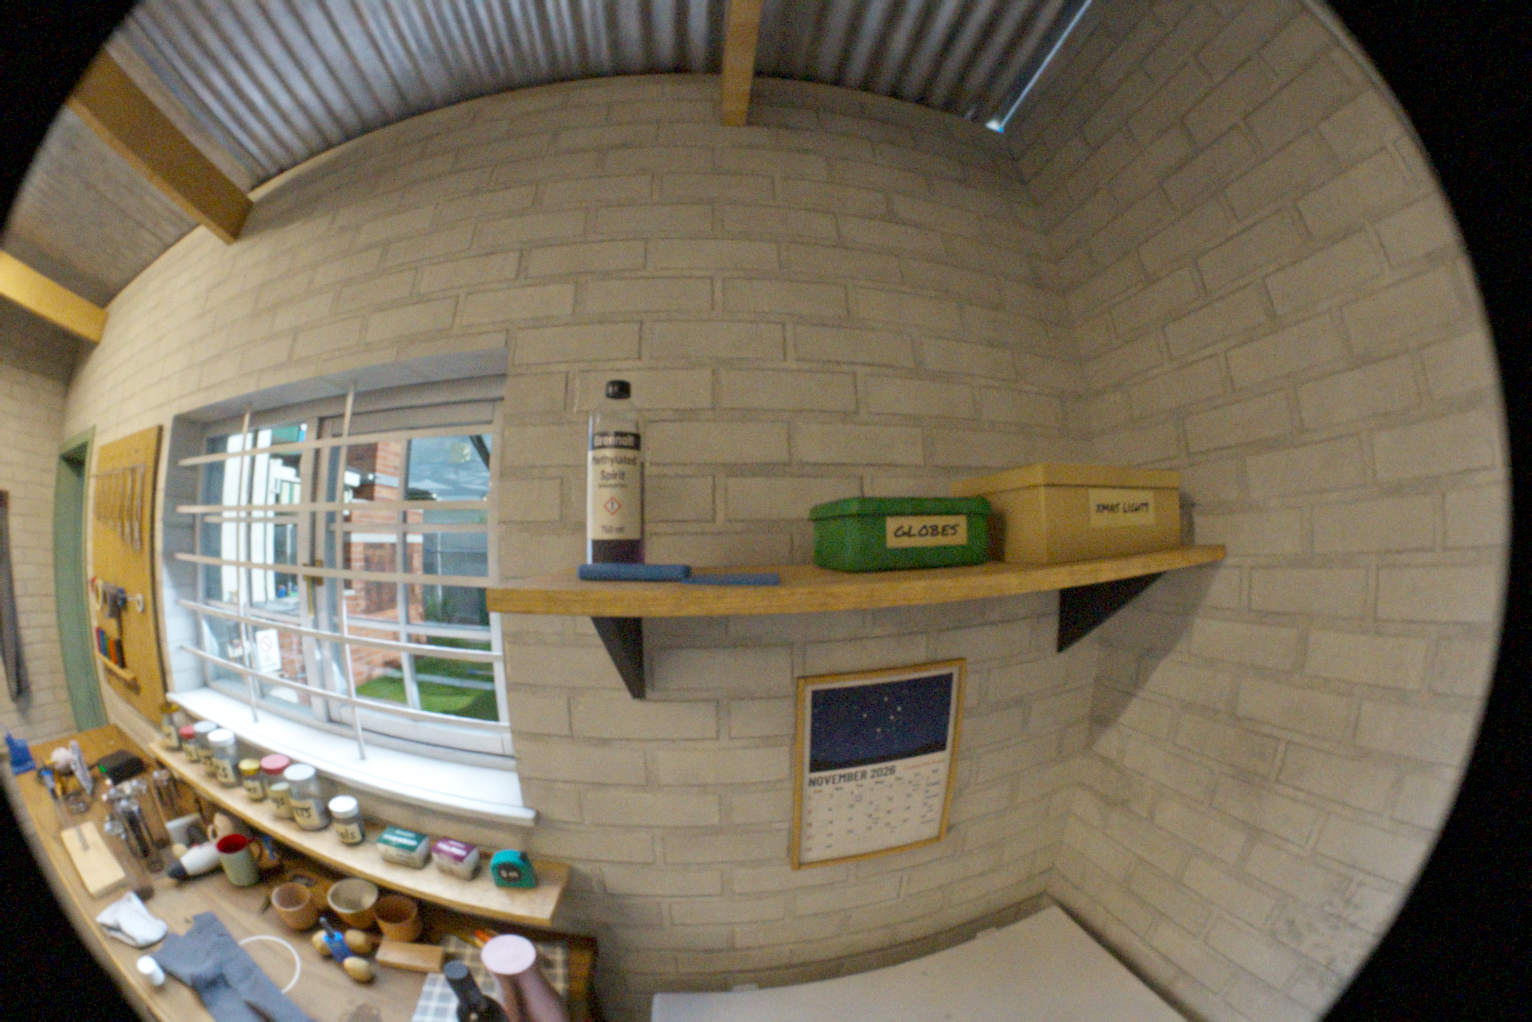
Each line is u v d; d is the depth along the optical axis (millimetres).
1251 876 192
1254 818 241
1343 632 182
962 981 431
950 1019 352
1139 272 535
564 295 666
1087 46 406
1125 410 636
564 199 680
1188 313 448
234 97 304
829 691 645
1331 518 221
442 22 447
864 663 660
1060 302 751
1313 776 166
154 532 533
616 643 449
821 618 660
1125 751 568
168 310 566
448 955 432
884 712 649
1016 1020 300
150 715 456
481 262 659
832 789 633
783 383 682
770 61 701
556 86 703
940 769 649
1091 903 503
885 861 636
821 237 710
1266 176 200
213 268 594
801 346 690
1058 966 380
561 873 560
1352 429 177
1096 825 581
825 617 661
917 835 638
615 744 621
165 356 562
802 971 602
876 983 478
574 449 650
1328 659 200
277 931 276
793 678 650
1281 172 169
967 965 467
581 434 653
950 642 674
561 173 684
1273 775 239
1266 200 220
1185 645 482
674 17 573
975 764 662
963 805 655
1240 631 372
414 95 616
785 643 653
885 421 691
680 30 612
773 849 625
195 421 649
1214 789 342
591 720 622
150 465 522
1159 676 528
